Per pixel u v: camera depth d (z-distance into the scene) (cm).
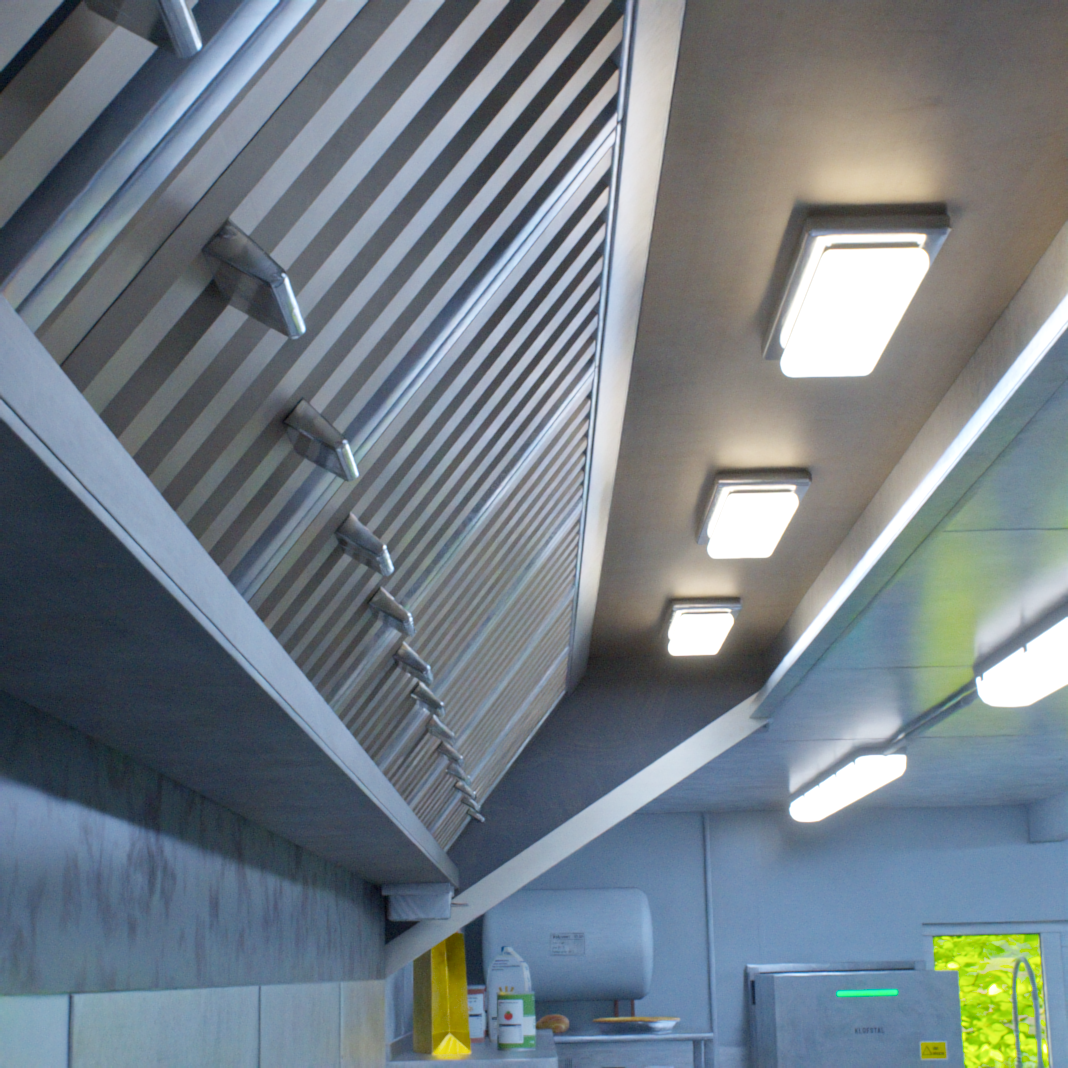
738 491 216.1
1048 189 137.8
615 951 659.2
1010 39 115.2
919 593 299.9
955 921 701.8
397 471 119.1
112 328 67.4
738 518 219.1
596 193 117.2
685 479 217.3
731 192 137.2
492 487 148.6
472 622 183.5
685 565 263.6
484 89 84.7
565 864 706.5
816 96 122.3
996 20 112.9
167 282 68.1
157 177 61.0
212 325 74.1
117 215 60.2
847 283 144.4
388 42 71.4
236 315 75.7
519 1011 360.7
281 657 103.5
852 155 131.3
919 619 322.6
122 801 122.4
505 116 90.0
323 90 69.7
